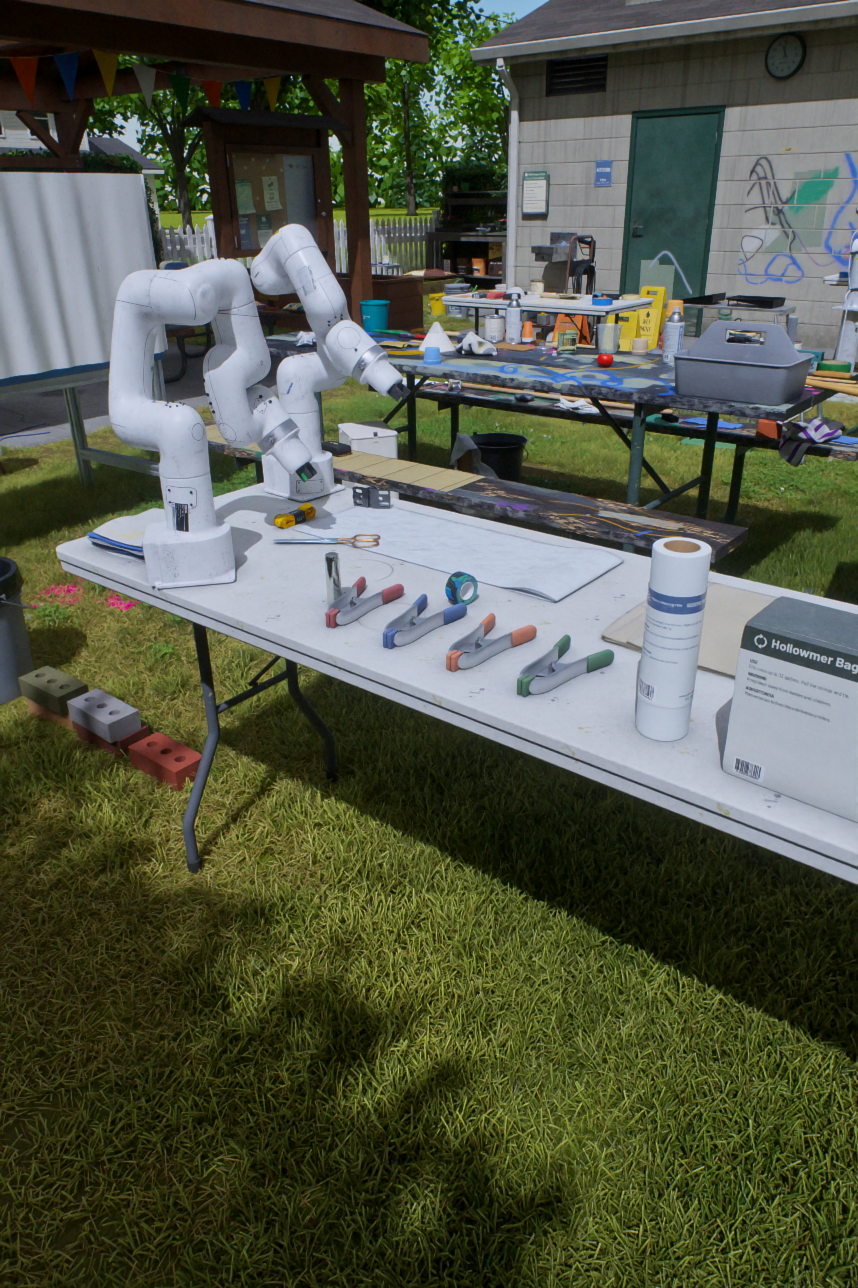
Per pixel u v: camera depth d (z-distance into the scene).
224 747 2.395
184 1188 1.338
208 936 1.796
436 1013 1.590
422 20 10.605
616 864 1.920
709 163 8.551
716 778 0.985
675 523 2.640
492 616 1.322
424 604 1.391
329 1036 1.526
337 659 1.264
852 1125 1.361
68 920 1.821
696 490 4.445
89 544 1.685
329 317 1.720
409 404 4.272
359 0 10.573
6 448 5.225
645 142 8.844
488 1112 1.372
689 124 8.538
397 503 1.888
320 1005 1.603
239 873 1.948
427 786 2.167
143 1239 1.268
